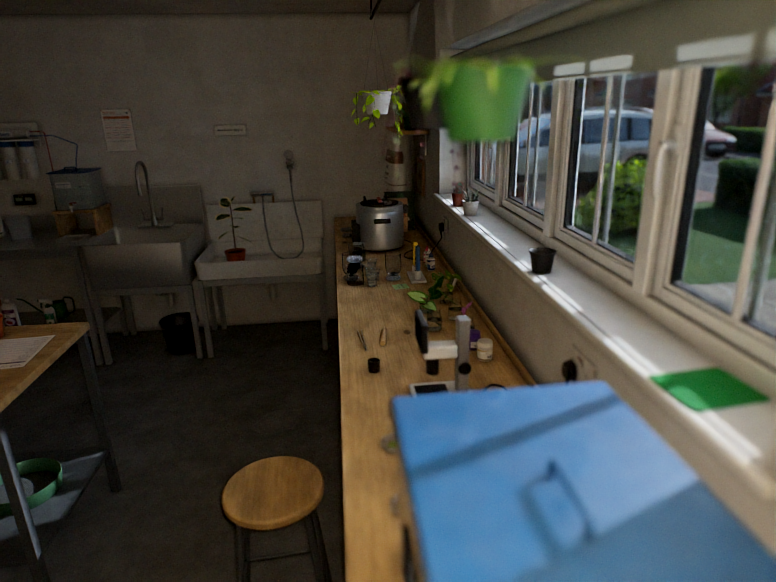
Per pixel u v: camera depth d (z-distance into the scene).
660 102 1.282
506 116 0.818
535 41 1.871
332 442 3.010
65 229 3.994
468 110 0.812
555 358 1.611
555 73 1.722
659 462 0.811
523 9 1.720
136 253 3.723
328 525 2.420
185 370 3.865
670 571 0.625
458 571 0.631
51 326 2.381
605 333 1.295
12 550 1.996
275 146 4.212
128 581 2.157
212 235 4.342
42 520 2.138
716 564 0.633
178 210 4.250
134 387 3.647
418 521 0.709
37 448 3.014
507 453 0.840
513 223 2.420
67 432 3.157
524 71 0.795
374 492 1.297
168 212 4.246
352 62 4.083
